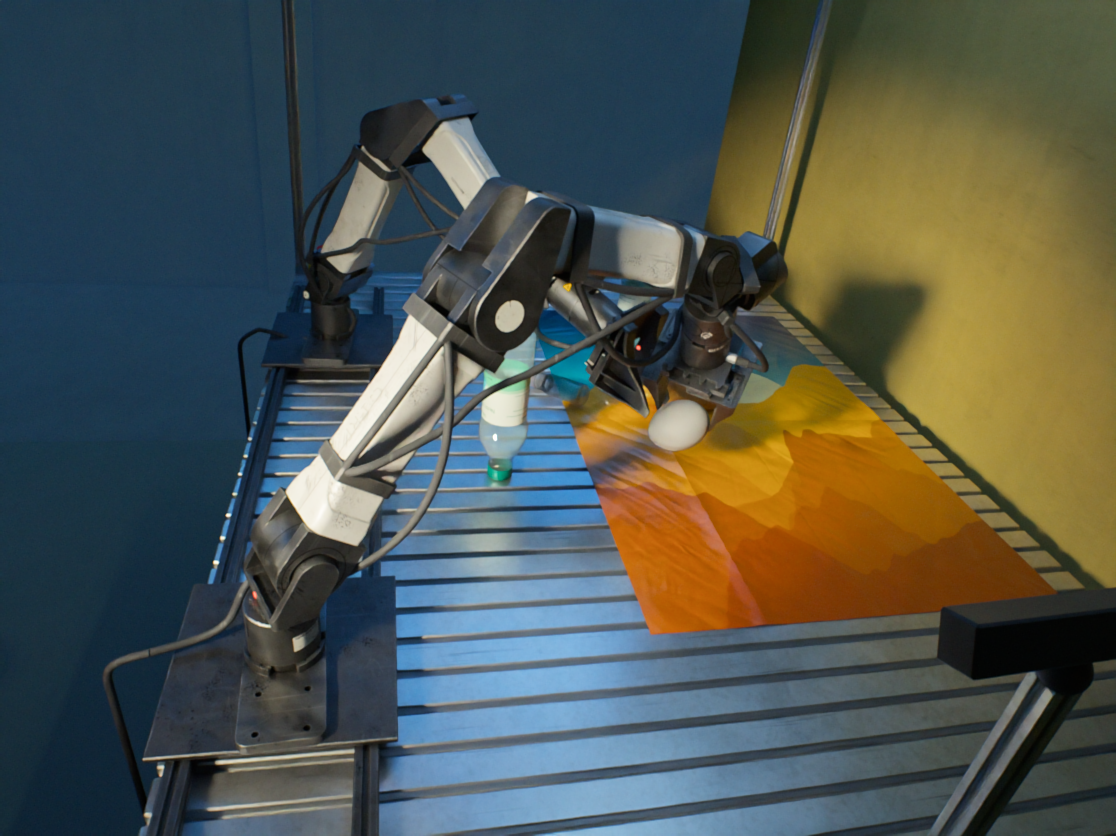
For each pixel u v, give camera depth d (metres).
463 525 0.914
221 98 3.032
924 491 1.092
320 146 3.201
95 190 3.107
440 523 0.912
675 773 0.656
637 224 0.671
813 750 0.702
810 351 1.487
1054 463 1.107
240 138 3.121
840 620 0.843
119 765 1.413
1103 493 1.029
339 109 3.143
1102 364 1.029
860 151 1.561
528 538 0.907
